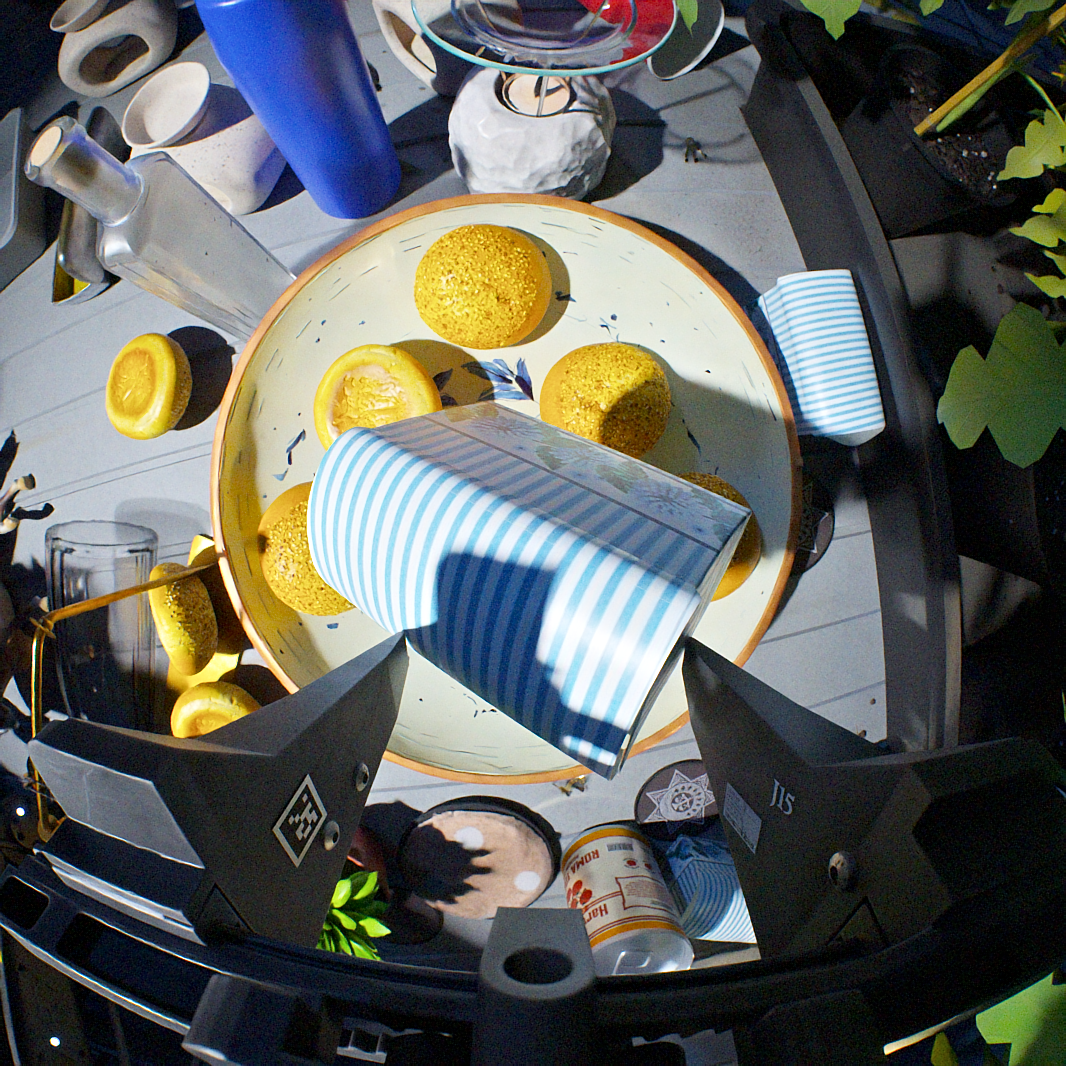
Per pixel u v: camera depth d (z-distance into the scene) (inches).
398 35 10.32
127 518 11.77
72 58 7.57
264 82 5.82
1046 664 13.98
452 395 11.63
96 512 11.67
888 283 8.53
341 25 5.56
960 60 8.44
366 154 9.04
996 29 11.58
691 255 12.10
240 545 9.94
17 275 10.60
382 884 10.87
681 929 9.63
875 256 8.46
